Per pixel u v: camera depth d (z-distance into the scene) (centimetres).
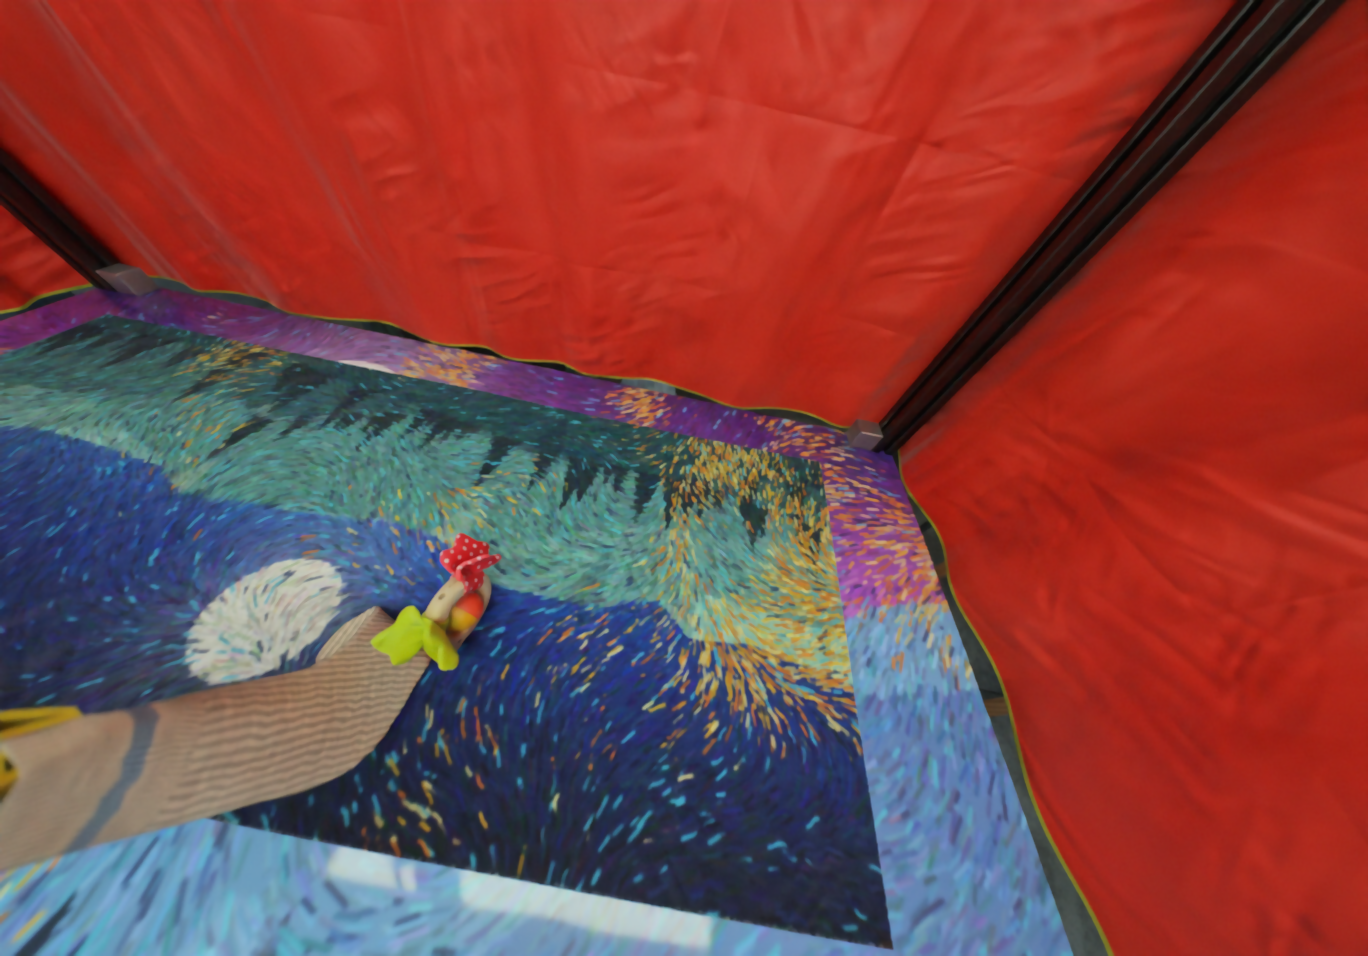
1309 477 19.4
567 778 26.3
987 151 32.2
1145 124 27.1
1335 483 18.6
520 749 26.9
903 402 51.4
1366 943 15.2
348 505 37.8
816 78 29.7
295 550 33.9
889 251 40.1
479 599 30.1
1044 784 28.9
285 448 41.2
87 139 43.0
